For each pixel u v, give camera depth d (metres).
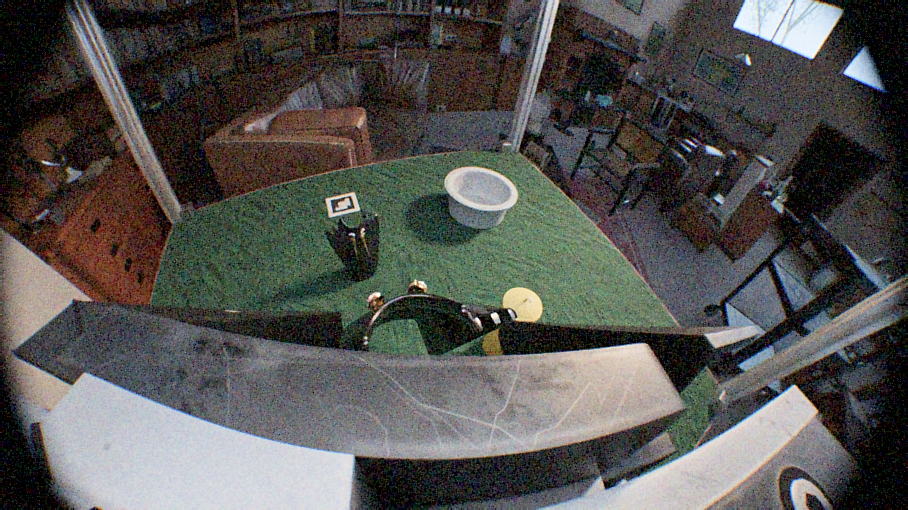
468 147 2.496
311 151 0.903
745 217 1.801
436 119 2.882
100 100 0.632
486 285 0.572
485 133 2.775
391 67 1.830
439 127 2.736
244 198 0.659
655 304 0.591
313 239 0.593
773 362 0.296
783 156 2.834
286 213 0.637
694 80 4.029
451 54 2.528
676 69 4.300
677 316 1.489
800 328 0.682
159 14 0.956
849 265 0.466
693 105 4.157
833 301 0.527
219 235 0.560
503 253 0.636
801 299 0.819
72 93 0.513
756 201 1.651
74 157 0.573
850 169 2.816
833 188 3.350
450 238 0.646
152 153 0.419
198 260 0.501
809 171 3.886
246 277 0.499
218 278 0.483
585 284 0.606
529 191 0.822
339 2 1.691
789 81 2.240
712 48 3.299
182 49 1.412
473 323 0.102
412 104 2.003
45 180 0.421
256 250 0.549
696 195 1.930
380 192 0.729
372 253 0.510
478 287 0.566
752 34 2.462
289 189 0.701
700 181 2.050
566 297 0.575
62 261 0.397
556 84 3.200
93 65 0.206
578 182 2.367
